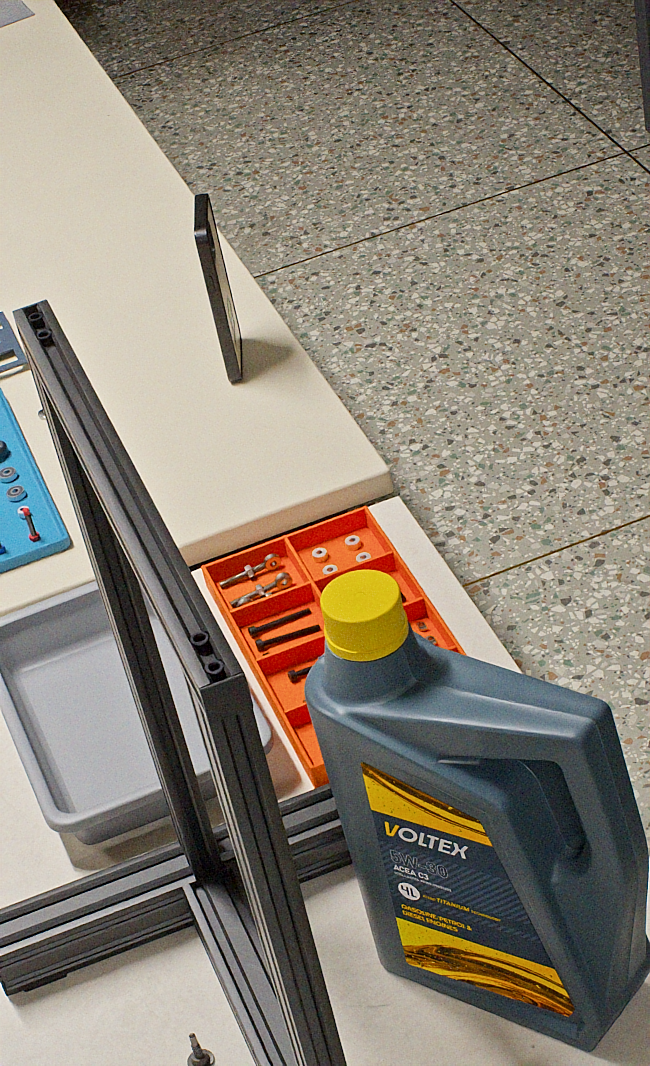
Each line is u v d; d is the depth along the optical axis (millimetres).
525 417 2966
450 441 2956
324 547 1615
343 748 1156
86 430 995
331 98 3826
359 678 1134
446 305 3223
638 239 3268
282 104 3843
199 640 860
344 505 1655
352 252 3394
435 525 2819
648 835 2331
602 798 1079
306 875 1354
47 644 1572
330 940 1321
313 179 3603
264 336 1827
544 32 3880
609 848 1101
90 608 1571
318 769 1414
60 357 1049
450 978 1256
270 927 933
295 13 4142
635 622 2600
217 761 867
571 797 1151
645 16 3320
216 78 3979
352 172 3597
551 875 1143
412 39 3955
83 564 1629
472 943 1217
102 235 2019
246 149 3733
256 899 939
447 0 4062
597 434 2905
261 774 873
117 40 4201
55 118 2236
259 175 3650
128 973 1331
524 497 2829
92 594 1567
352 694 1142
